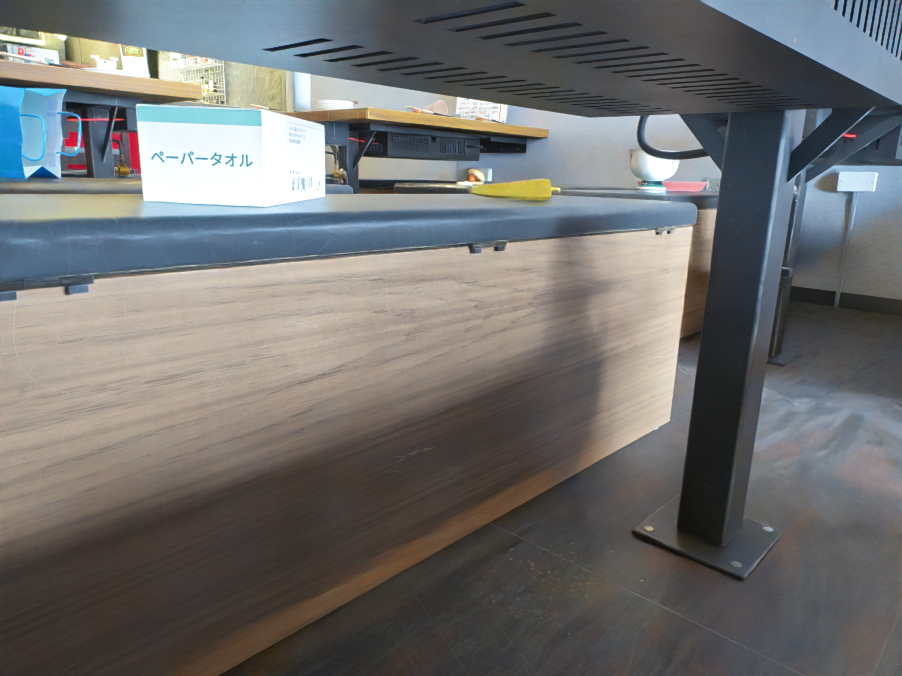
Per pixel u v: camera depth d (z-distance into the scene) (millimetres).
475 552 821
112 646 522
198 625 578
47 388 452
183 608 563
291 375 600
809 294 2624
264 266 558
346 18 299
